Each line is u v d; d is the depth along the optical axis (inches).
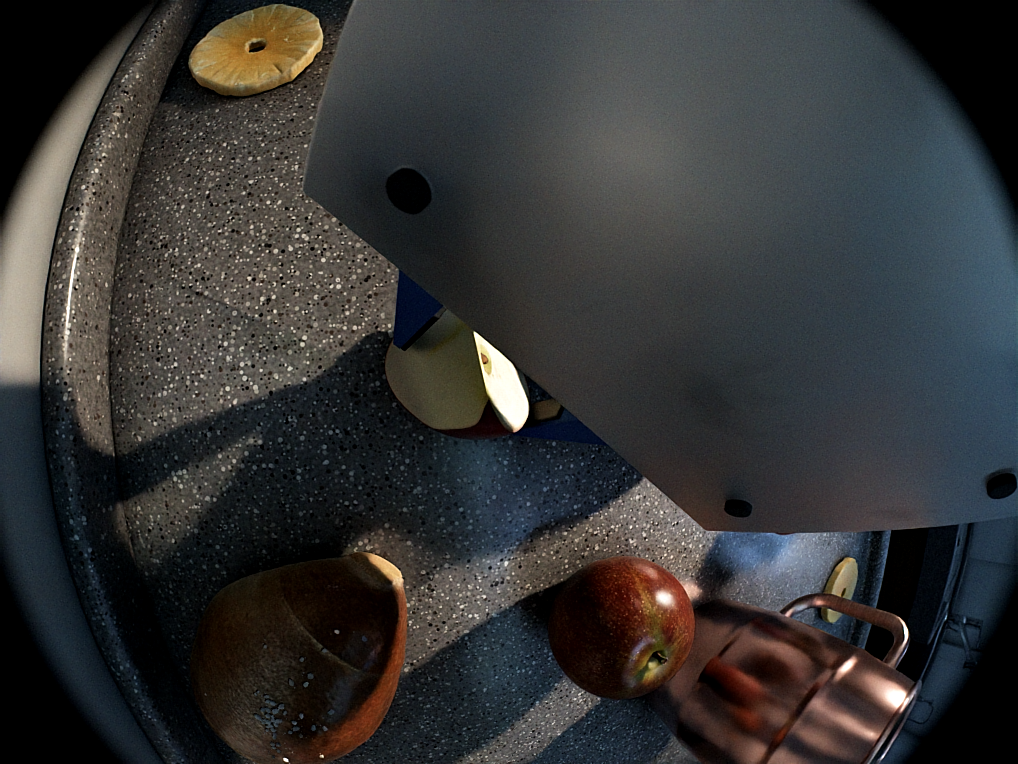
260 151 5.02
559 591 6.04
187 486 4.66
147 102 3.70
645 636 4.67
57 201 2.66
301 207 5.32
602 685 4.66
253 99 4.88
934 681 30.71
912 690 2.93
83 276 3.27
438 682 5.89
